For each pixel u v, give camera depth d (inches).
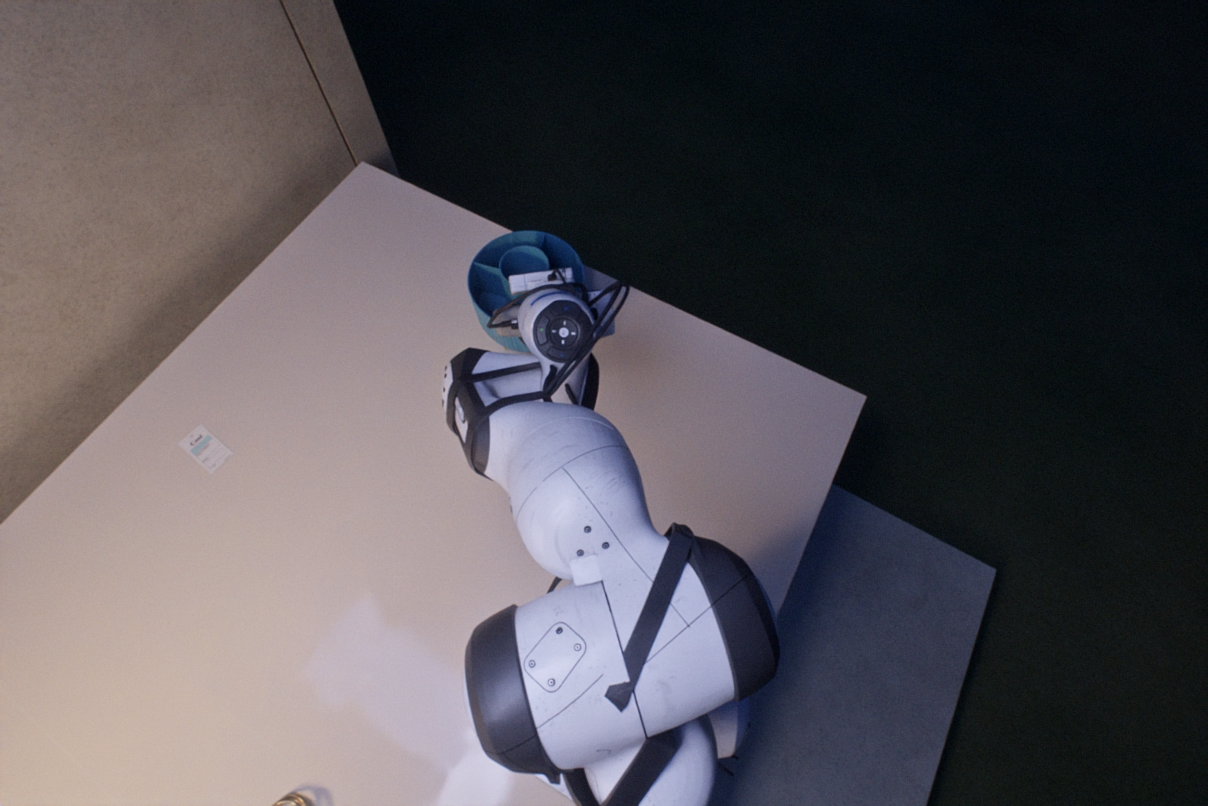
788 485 46.82
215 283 55.56
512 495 19.04
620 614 15.91
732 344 52.08
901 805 61.60
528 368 28.18
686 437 48.34
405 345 51.38
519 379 28.92
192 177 48.99
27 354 44.36
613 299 26.02
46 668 40.37
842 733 64.25
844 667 66.99
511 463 20.39
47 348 45.39
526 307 29.86
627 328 52.54
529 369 28.18
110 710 39.40
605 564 17.03
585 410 21.81
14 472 47.58
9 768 37.93
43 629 41.38
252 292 53.32
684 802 16.79
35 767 37.98
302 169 58.10
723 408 49.49
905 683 66.43
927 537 73.34
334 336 51.61
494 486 46.31
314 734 39.07
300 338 51.45
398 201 58.04
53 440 49.12
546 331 27.30
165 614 41.95
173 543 44.01
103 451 46.85
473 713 15.41
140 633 41.40
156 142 45.31
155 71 43.01
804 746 63.66
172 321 53.52
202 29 44.43
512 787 38.06
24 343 43.84
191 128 47.09
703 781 17.10
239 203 53.85
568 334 27.51
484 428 22.54
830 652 67.62
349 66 56.98
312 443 47.48
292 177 57.52
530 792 37.96
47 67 37.62
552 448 18.68
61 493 45.39
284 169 56.31
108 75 40.64
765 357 51.60
